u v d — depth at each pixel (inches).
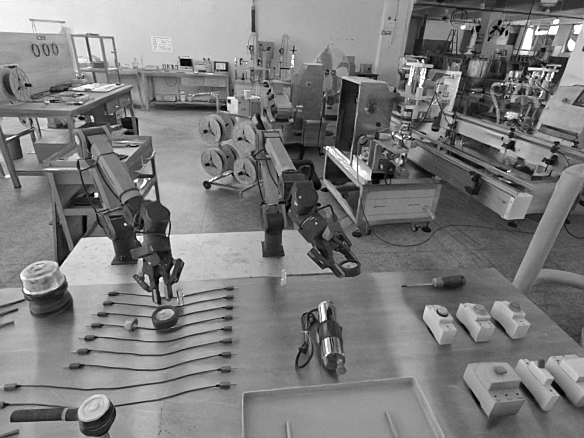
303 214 33.86
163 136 216.62
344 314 35.07
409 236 118.53
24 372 27.09
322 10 292.68
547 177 123.12
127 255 43.77
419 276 41.76
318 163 185.68
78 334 30.78
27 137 197.45
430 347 31.81
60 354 28.78
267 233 46.43
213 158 141.65
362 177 110.29
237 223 119.69
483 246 115.31
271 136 42.54
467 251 111.76
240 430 24.04
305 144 195.45
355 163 119.56
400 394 27.16
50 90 151.50
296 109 177.55
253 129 129.60
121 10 272.37
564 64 381.66
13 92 120.81
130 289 36.58
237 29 290.09
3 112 121.23
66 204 84.85
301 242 51.26
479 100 235.31
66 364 27.96
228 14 284.13
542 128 130.17
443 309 32.47
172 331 31.73
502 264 105.99
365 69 305.87
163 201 132.05
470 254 110.19
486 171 173.44
